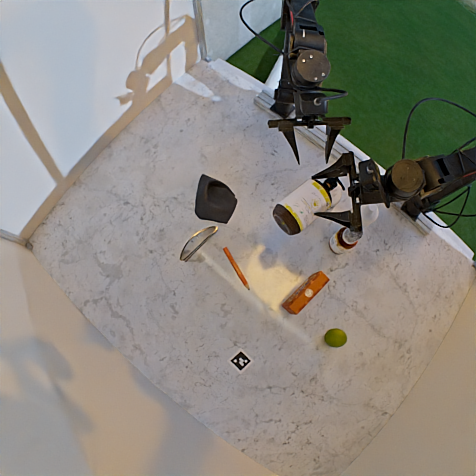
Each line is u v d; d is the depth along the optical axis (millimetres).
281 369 885
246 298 936
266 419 848
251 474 705
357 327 909
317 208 633
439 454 513
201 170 1032
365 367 878
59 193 999
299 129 1035
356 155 1007
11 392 367
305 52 480
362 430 827
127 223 994
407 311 914
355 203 596
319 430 834
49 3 480
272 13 2231
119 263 964
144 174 1032
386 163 2029
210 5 1612
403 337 895
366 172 507
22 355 479
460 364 708
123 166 1041
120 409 601
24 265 831
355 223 580
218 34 1918
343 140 1057
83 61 706
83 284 949
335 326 911
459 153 522
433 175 522
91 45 686
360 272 948
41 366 505
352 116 2117
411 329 900
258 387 873
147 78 985
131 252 972
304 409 853
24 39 500
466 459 422
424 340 889
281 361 891
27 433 319
